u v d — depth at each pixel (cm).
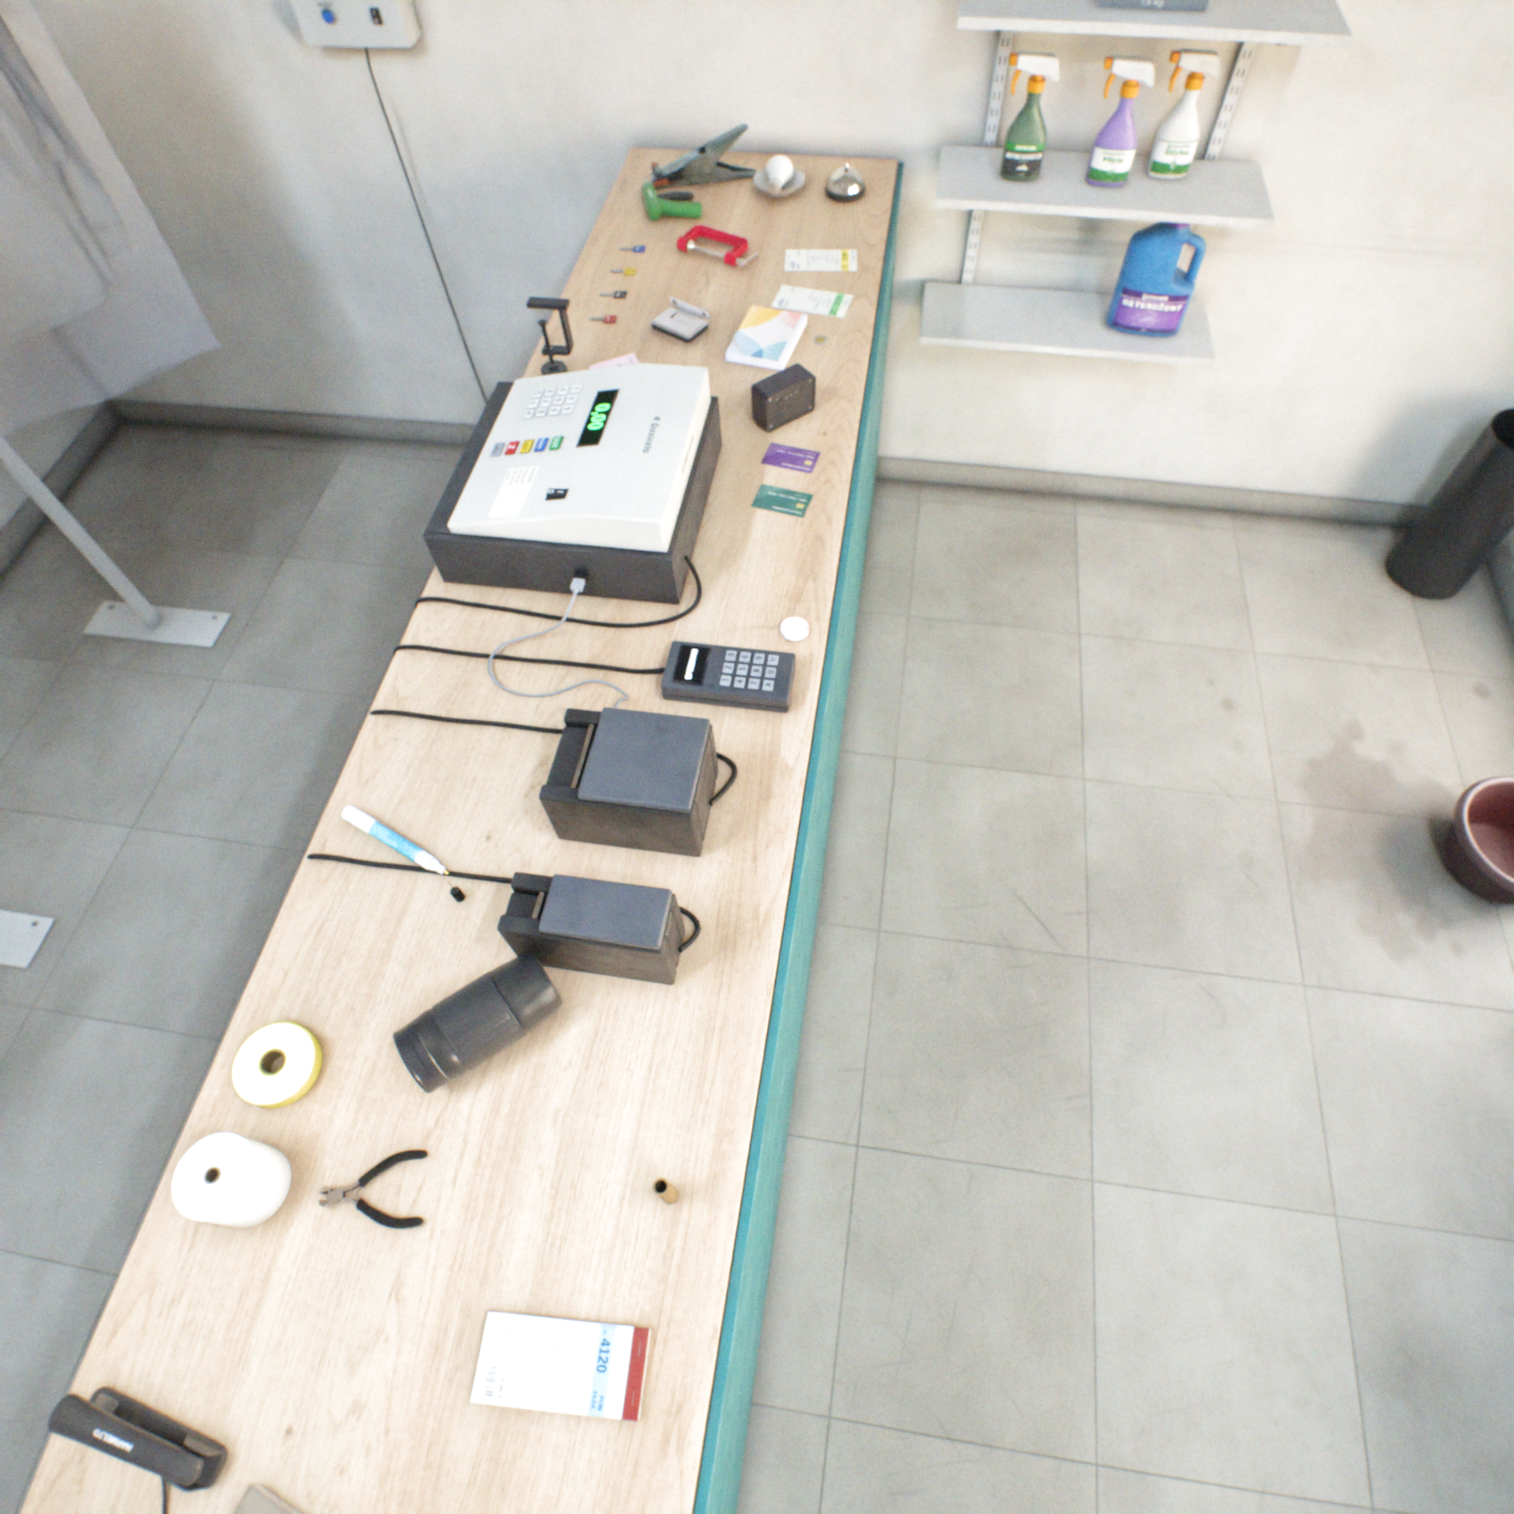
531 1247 91.6
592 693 127.2
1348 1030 189.1
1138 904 205.3
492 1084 100.1
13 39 149.0
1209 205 181.8
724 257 179.6
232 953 205.6
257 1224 93.3
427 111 208.9
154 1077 191.6
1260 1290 165.2
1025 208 184.4
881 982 198.0
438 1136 97.4
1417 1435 152.8
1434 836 211.6
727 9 183.3
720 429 149.5
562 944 98.5
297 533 275.0
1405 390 229.1
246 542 273.8
